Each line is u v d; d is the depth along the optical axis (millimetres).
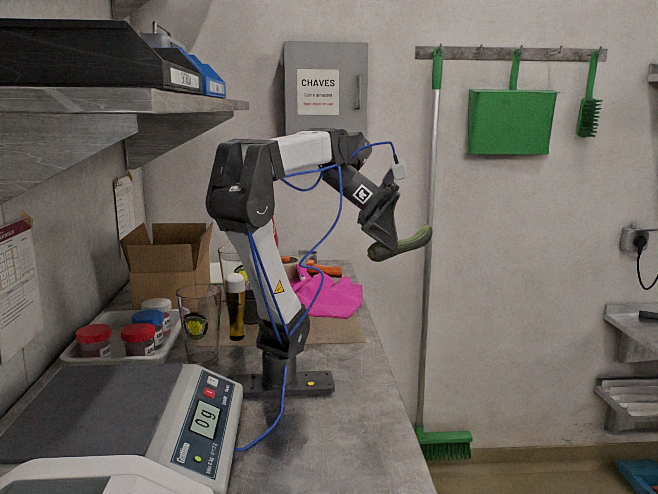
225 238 1880
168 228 1517
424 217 1913
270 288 879
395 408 939
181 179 1819
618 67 1834
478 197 1909
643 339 1826
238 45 1730
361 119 1726
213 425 793
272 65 1752
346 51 1672
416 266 1955
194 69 794
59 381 851
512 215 1935
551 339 2067
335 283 1608
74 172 1243
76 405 783
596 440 2193
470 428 2137
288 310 947
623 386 2102
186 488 531
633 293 2045
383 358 1127
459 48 1777
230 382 929
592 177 1922
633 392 2048
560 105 1851
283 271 932
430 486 746
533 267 1989
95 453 674
